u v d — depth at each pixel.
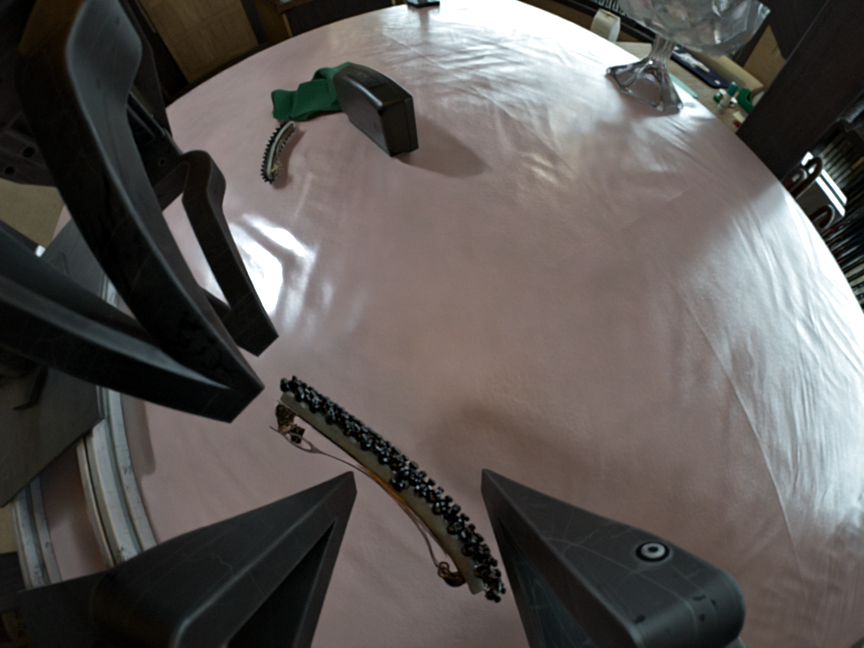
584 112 0.286
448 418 0.183
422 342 0.200
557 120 0.278
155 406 0.187
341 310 0.209
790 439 0.150
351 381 0.192
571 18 1.191
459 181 0.246
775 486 0.139
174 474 0.168
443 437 0.179
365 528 0.160
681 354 0.187
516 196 0.238
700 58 0.628
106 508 0.119
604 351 0.192
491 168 0.251
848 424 0.139
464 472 0.171
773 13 0.147
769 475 0.144
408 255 0.222
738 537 0.131
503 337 0.198
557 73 0.322
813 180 0.328
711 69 0.603
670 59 0.610
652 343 0.192
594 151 0.260
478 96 0.296
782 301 0.196
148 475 0.166
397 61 0.341
